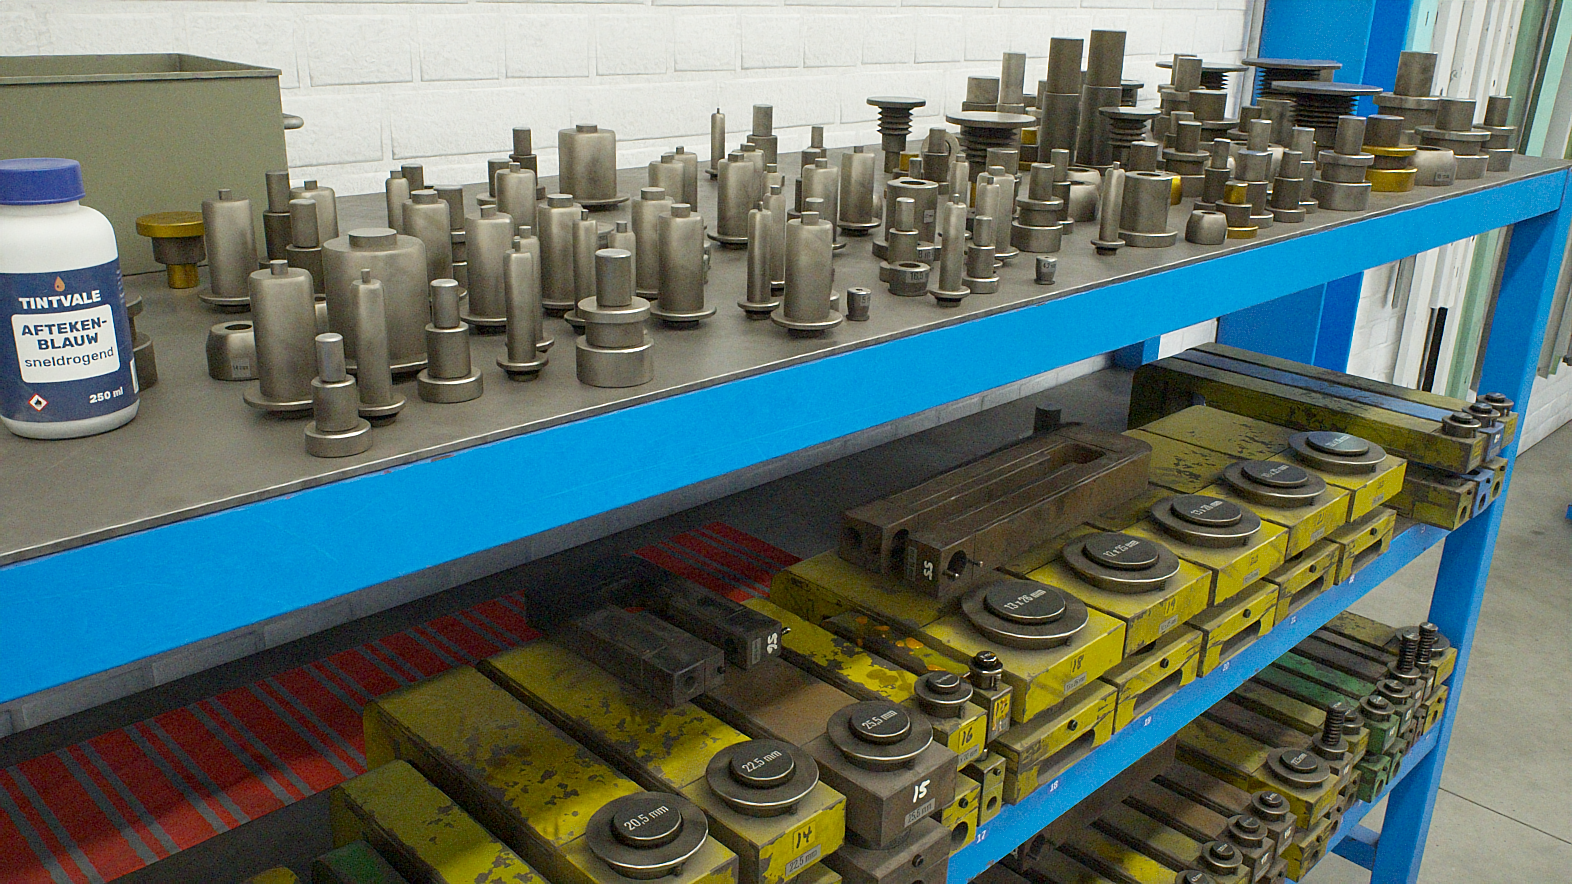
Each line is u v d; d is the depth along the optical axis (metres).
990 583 1.206
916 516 1.277
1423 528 1.780
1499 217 1.665
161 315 0.831
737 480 1.793
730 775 0.905
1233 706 1.881
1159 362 2.000
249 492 0.562
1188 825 1.613
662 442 0.728
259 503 0.568
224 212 0.818
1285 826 1.616
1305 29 2.438
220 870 1.011
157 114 0.913
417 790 0.910
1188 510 1.369
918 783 0.945
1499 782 2.733
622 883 0.824
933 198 1.055
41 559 0.509
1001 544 1.276
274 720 1.210
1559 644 3.325
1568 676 3.169
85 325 0.601
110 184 0.904
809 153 1.174
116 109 0.894
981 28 1.910
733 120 1.614
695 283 0.831
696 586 1.153
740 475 1.797
